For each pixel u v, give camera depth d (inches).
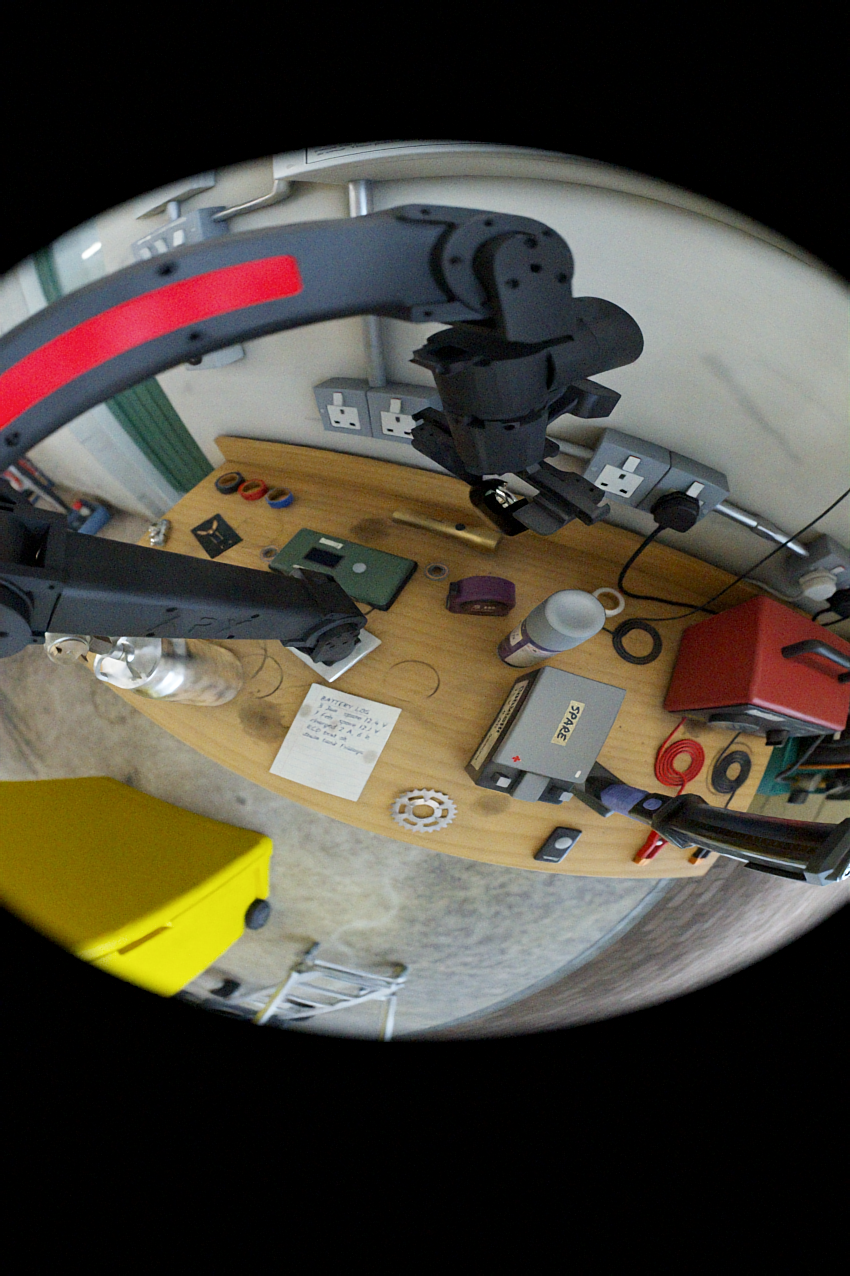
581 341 4.30
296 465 21.13
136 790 34.19
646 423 10.55
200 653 12.20
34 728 36.97
